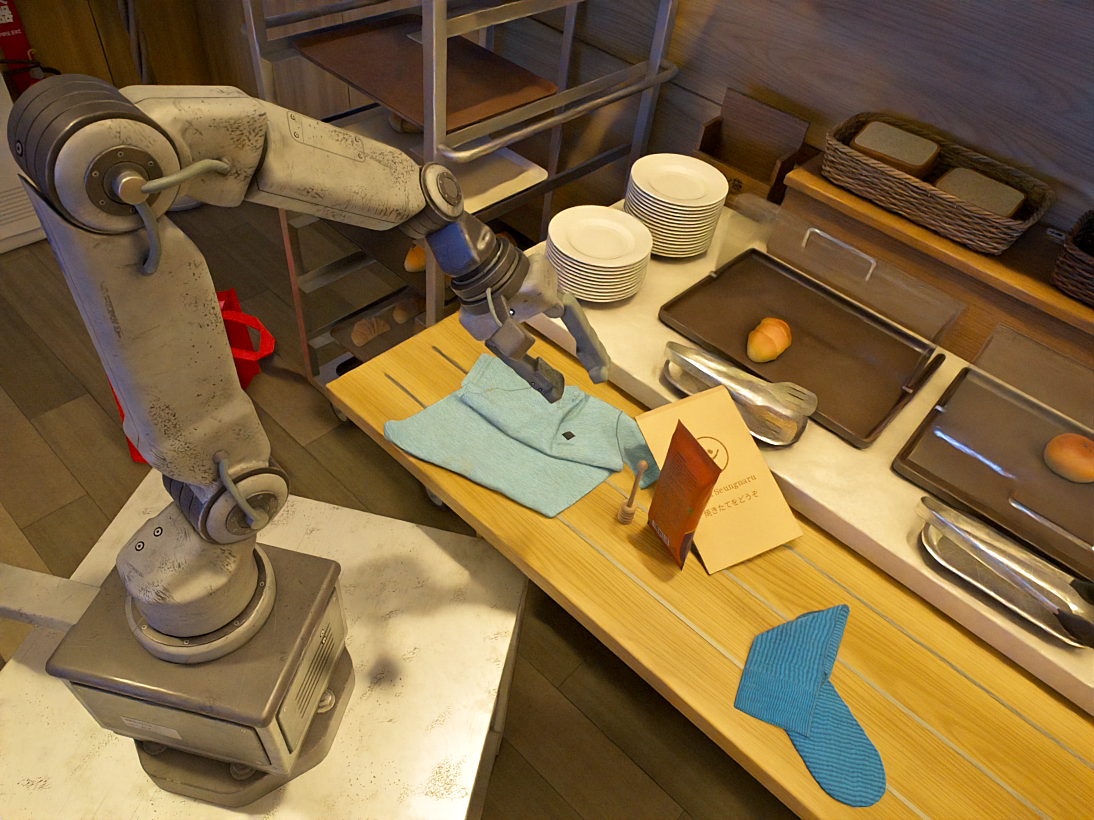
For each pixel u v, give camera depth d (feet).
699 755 5.077
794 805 2.467
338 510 3.395
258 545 2.346
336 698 2.673
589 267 3.606
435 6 3.267
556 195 6.302
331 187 1.612
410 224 1.936
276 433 6.588
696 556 3.038
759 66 4.576
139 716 2.236
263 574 2.272
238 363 6.724
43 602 2.227
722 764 5.053
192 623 2.064
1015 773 2.570
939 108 4.018
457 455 3.210
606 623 2.790
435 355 3.682
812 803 2.430
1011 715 2.714
